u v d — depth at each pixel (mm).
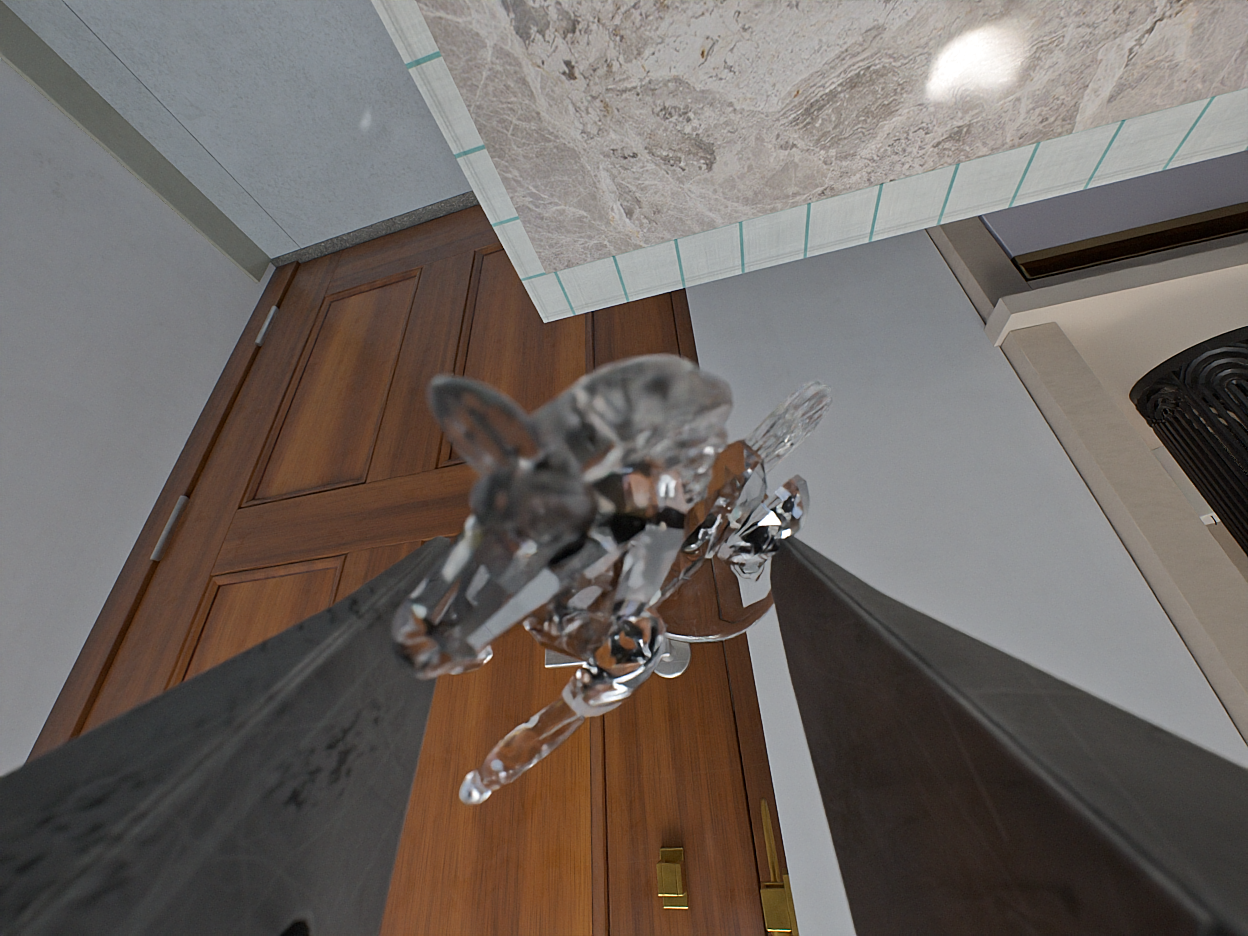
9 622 697
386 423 842
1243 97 291
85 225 874
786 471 441
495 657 585
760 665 368
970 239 490
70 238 848
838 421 451
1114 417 367
